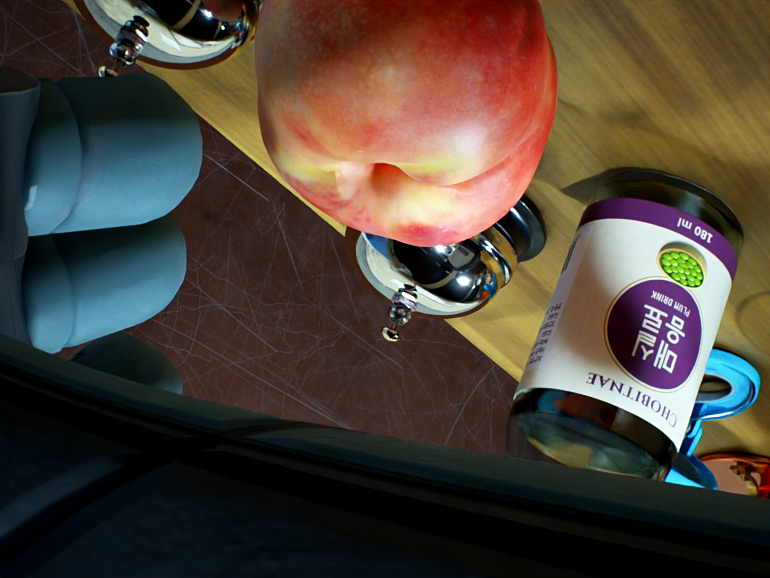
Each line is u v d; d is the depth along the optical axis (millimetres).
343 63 298
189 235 920
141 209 115
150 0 358
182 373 918
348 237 486
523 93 309
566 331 399
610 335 391
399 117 302
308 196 345
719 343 523
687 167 409
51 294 130
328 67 299
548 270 526
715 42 343
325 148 314
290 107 310
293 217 988
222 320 942
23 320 129
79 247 133
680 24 342
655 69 366
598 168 433
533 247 500
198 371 928
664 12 340
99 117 109
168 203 117
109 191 110
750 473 643
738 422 596
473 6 300
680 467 545
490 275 475
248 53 457
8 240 104
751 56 342
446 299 477
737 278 464
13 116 101
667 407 389
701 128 385
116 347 155
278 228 978
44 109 105
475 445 1137
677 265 400
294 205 988
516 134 315
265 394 971
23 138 103
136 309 139
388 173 337
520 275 542
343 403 1027
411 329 1079
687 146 397
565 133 420
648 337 391
